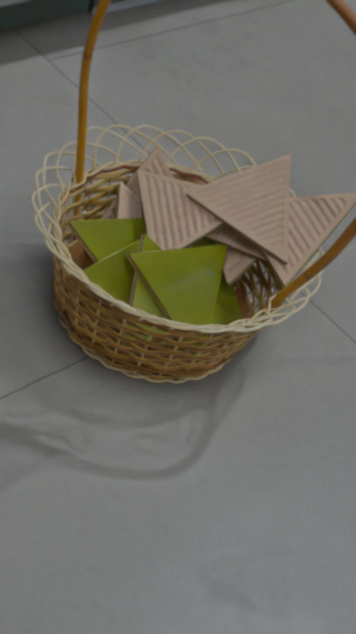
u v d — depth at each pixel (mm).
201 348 1091
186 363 1117
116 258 1142
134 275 1125
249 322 1071
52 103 1438
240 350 1213
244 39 1695
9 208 1271
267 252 1145
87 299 1081
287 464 1117
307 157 1516
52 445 1051
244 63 1645
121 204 1196
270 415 1158
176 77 1565
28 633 911
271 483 1094
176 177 1241
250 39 1700
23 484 1011
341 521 1085
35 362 1118
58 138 1389
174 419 1117
